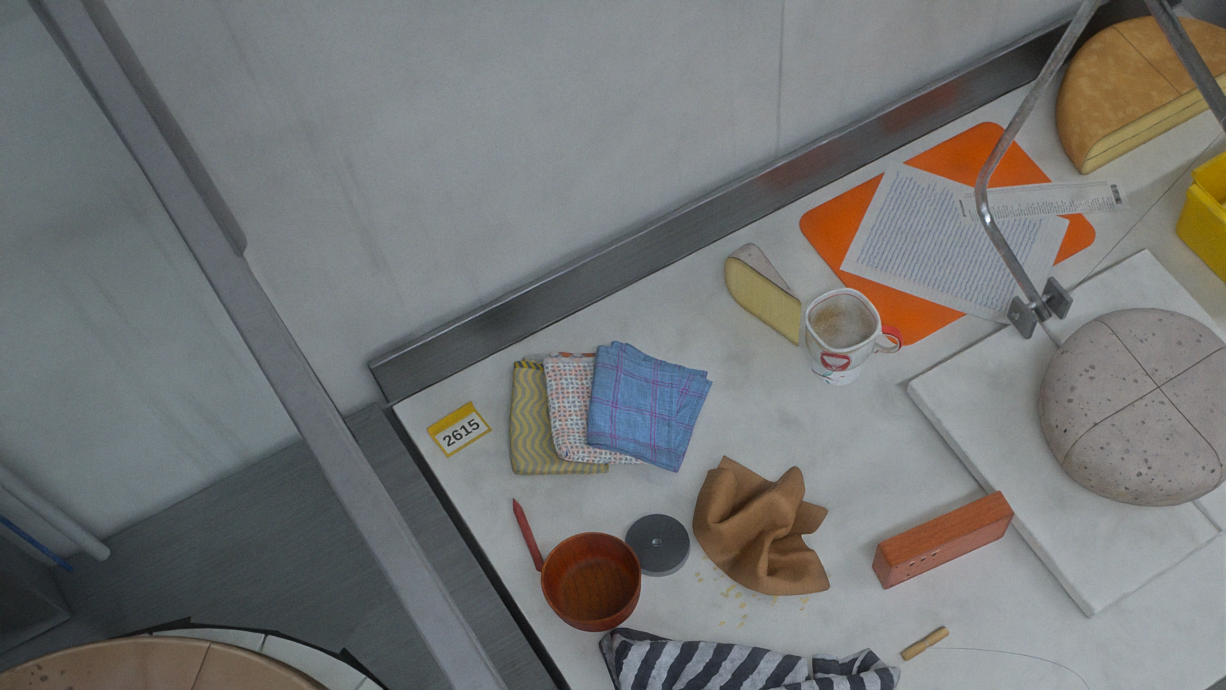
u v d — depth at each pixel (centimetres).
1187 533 137.2
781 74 139.5
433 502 138.9
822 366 142.3
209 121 101.9
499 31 111.5
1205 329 135.9
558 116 124.6
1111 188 159.5
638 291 150.7
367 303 131.2
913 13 144.1
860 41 142.7
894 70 151.2
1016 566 138.9
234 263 58.8
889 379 147.4
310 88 104.9
